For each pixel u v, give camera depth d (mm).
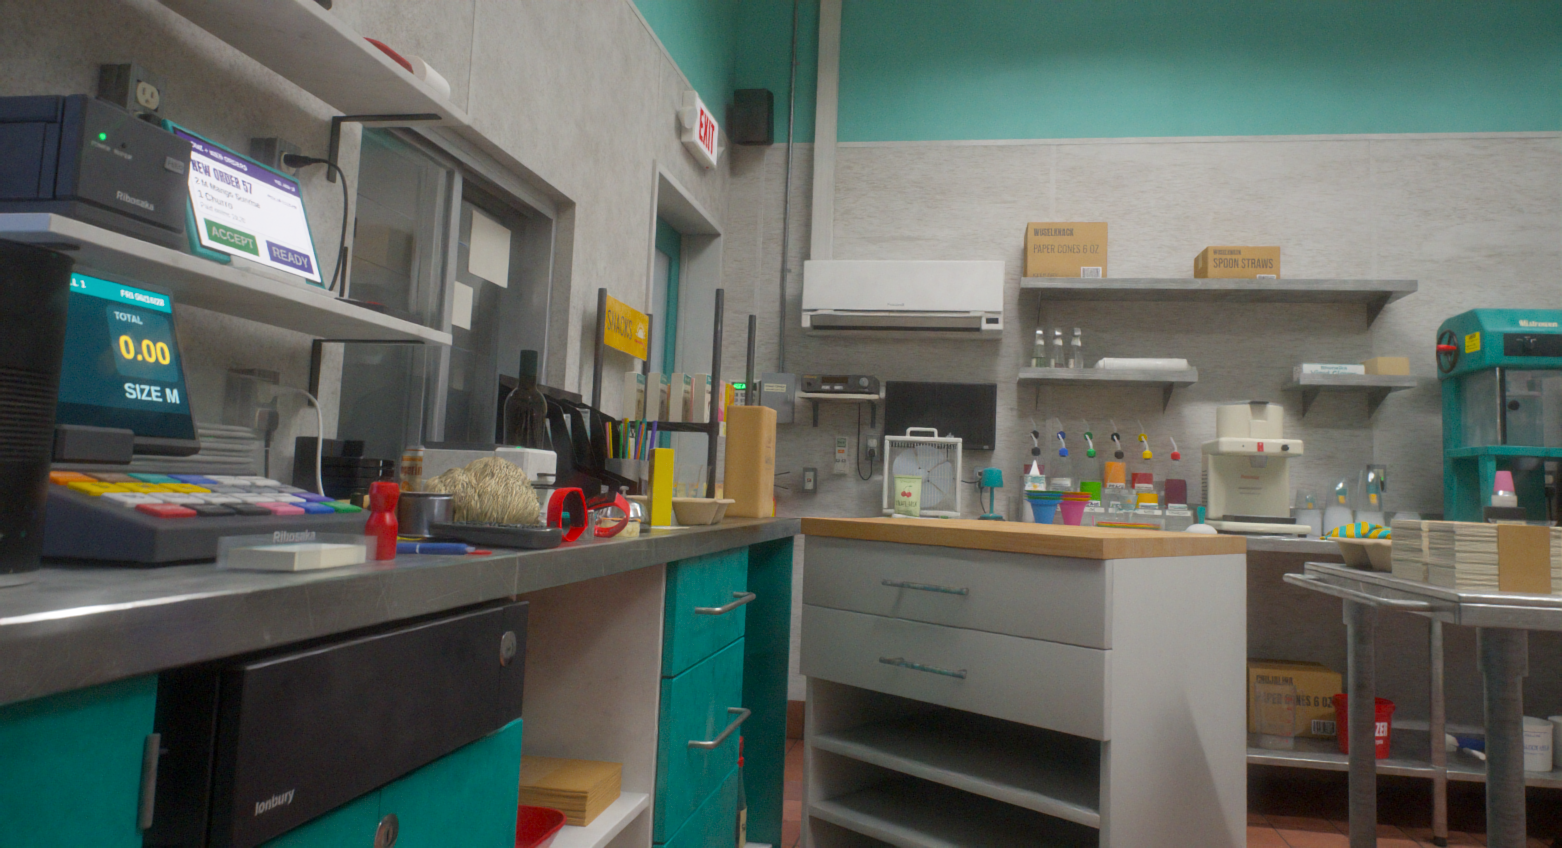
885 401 4112
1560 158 3856
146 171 1079
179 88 1385
